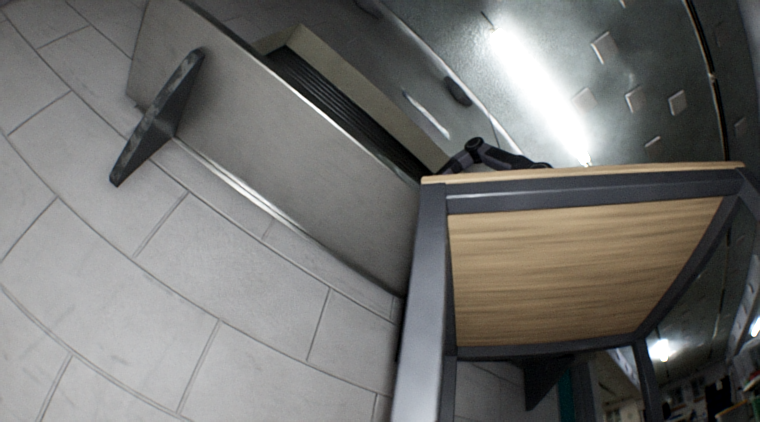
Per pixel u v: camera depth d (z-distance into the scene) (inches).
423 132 65.03
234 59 18.32
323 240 29.47
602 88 121.58
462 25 119.24
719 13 70.86
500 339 27.48
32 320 9.62
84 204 15.39
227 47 17.74
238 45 17.65
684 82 103.16
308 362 22.37
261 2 46.66
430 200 15.18
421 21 121.44
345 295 28.69
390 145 67.24
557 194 13.81
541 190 13.93
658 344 287.64
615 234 16.31
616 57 109.40
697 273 15.49
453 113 91.74
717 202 12.66
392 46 86.51
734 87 90.11
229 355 18.45
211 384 16.44
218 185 24.82
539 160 156.79
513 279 20.77
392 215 25.65
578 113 133.68
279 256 25.85
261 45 43.50
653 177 12.44
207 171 24.63
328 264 29.24
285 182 25.20
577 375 72.75
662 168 12.63
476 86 137.32
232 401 16.73
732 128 104.91
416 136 65.99
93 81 18.87
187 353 16.47
